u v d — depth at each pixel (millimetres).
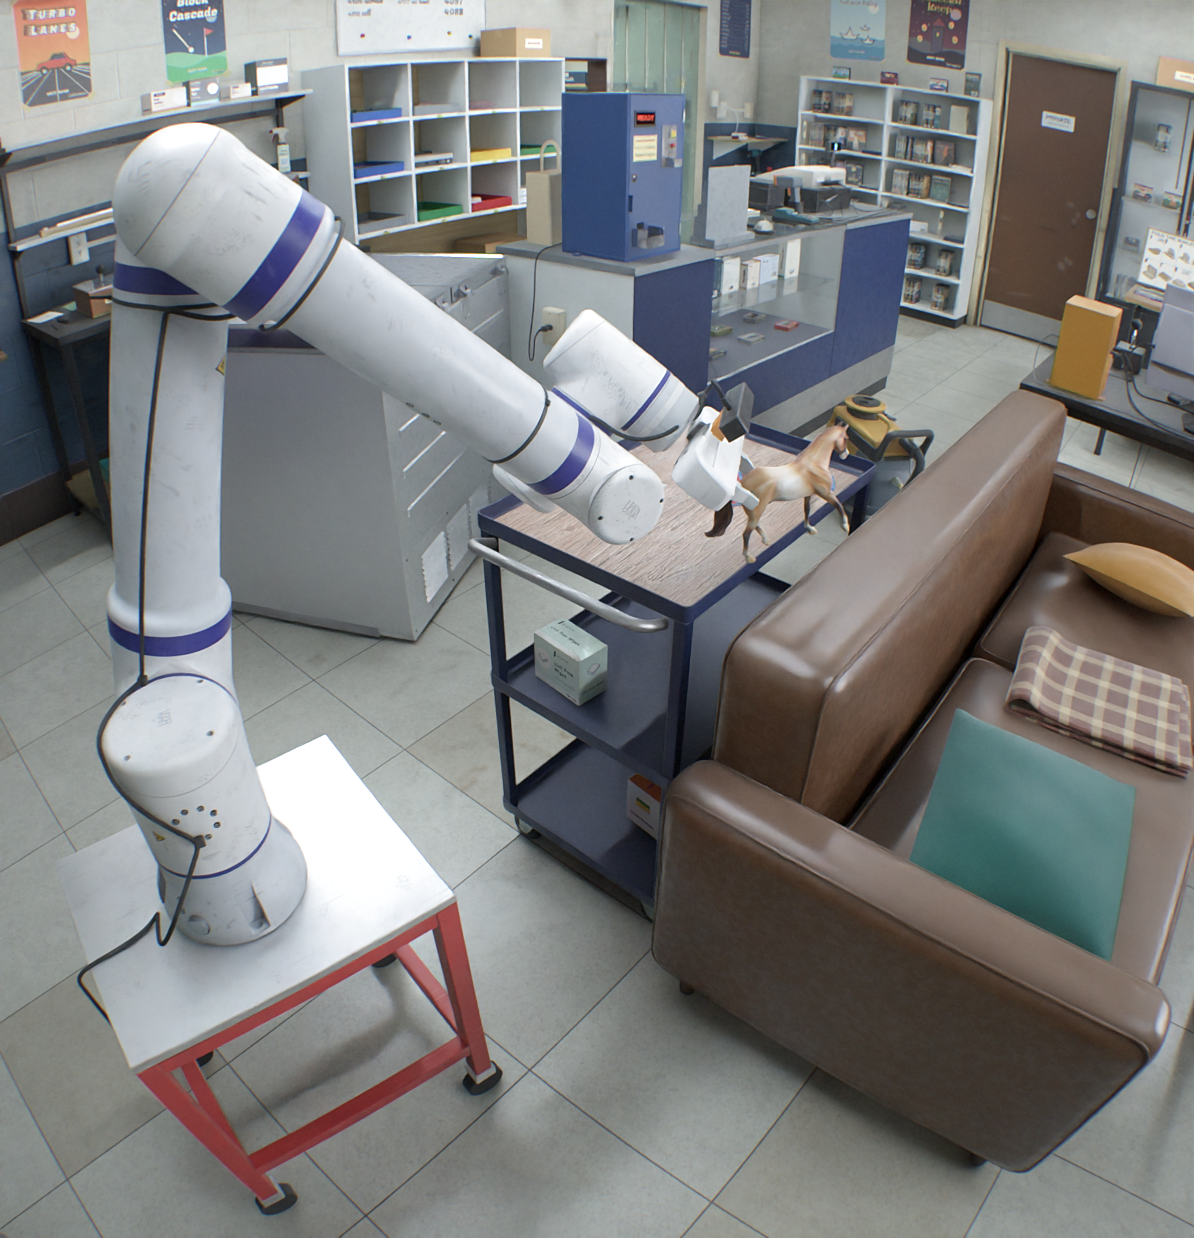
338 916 963
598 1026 1442
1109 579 1744
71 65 2312
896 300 3917
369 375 770
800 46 5204
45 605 2534
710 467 1046
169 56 2593
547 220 2543
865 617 1166
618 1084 1343
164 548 853
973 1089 1006
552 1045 1407
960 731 1305
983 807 1161
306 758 1186
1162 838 1215
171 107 2542
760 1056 1383
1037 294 5065
